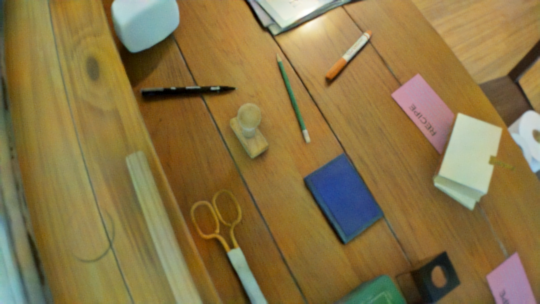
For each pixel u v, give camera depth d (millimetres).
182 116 541
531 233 497
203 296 369
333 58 599
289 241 478
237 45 597
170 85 560
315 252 475
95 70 470
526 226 501
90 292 360
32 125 433
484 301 454
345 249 478
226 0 637
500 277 466
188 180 503
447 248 484
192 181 503
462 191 491
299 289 459
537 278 467
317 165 523
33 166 411
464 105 582
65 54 479
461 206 510
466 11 1713
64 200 398
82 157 421
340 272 466
